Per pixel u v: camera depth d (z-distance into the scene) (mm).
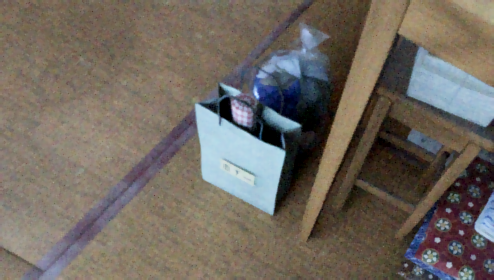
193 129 1085
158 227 946
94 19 1163
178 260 925
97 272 870
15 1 1121
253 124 829
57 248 869
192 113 1106
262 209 1030
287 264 988
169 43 1194
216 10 1302
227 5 1324
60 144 973
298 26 1366
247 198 1018
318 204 855
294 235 1027
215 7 1306
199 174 1033
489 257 929
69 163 959
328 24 1409
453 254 913
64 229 891
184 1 1283
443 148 1014
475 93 661
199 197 1005
